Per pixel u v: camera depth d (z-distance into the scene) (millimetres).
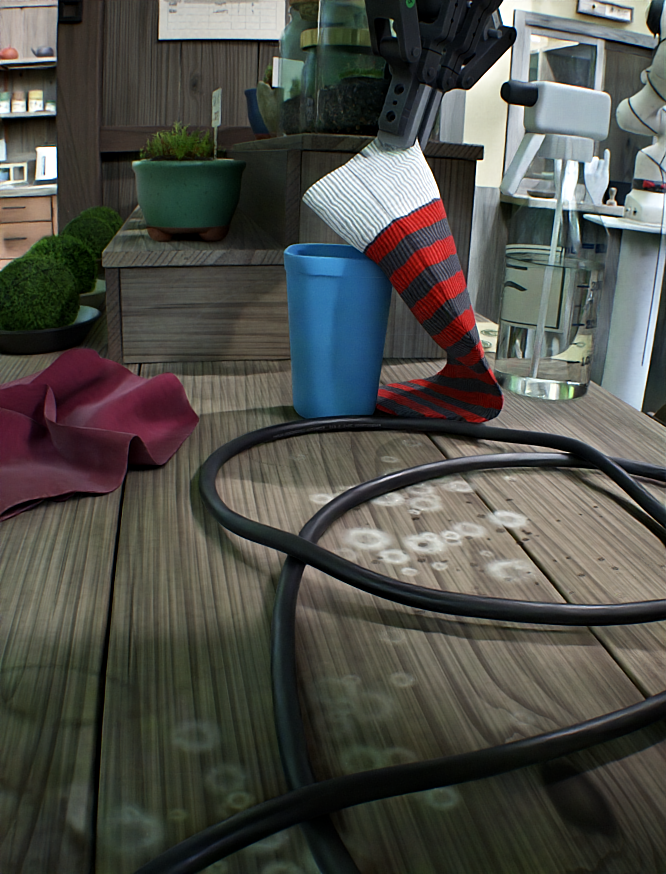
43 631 243
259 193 684
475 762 184
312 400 434
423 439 429
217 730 206
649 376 3079
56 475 340
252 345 561
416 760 199
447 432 432
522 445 429
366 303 406
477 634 256
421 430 444
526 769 196
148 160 575
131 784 184
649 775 192
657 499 367
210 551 302
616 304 2255
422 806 183
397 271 378
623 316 2234
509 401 504
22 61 3512
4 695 211
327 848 157
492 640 253
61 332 556
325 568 271
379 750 202
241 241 573
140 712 211
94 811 180
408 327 581
